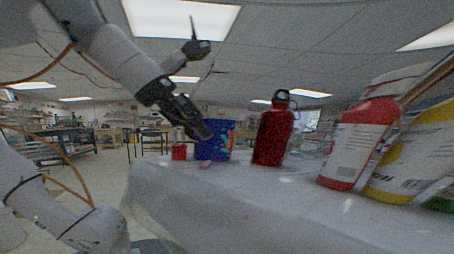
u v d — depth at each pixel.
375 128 0.149
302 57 2.040
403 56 2.065
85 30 0.202
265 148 0.300
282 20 1.438
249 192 0.184
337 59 2.045
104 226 0.265
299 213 0.140
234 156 0.415
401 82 0.133
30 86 3.387
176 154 0.336
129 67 0.212
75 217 0.240
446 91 2.717
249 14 1.376
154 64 0.223
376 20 1.522
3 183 0.194
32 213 0.221
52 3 0.172
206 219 0.223
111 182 2.134
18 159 0.213
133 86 0.237
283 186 0.208
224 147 0.321
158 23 1.496
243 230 0.178
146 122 7.258
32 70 2.546
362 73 2.414
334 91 3.374
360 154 0.168
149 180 0.311
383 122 0.144
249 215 0.169
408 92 0.560
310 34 1.605
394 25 1.601
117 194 1.766
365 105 0.149
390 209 0.150
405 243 0.097
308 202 0.162
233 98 5.791
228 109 7.092
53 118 5.607
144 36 1.704
